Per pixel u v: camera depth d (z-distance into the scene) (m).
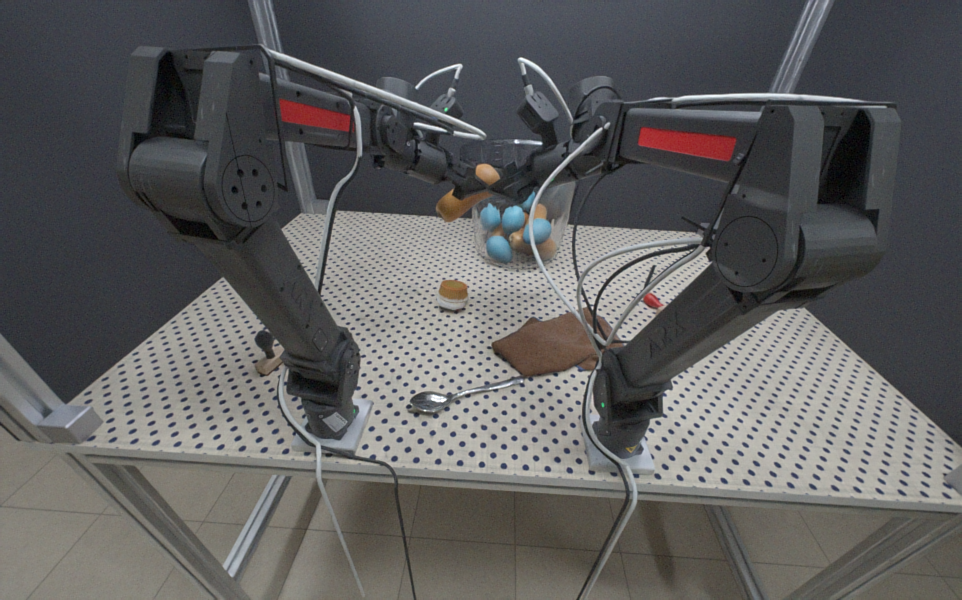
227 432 0.529
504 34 0.929
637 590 1.087
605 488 0.506
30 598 1.007
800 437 0.568
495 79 0.984
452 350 0.691
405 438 0.534
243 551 0.929
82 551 1.102
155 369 0.619
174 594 1.029
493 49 0.947
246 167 0.273
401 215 1.206
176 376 0.609
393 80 0.521
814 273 0.240
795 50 0.890
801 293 0.283
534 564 1.129
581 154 0.502
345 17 0.923
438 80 0.991
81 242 0.560
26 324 0.500
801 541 1.219
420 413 0.571
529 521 1.230
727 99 0.351
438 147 0.590
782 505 0.530
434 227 1.141
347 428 0.527
